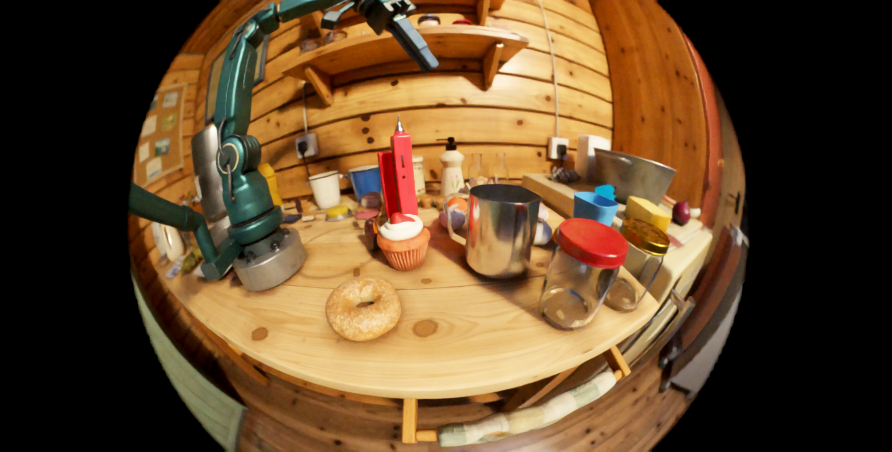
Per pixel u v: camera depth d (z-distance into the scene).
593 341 0.126
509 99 0.579
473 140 0.645
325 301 0.205
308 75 0.386
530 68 0.519
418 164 0.547
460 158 0.467
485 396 0.470
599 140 0.458
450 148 0.468
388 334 0.168
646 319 0.125
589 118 0.592
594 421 0.304
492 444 0.380
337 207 0.478
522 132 0.633
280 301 0.194
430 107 0.605
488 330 0.167
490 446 0.372
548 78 0.532
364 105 0.571
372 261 0.287
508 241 0.204
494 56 0.411
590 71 0.490
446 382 0.121
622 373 0.112
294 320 0.170
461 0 0.363
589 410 0.374
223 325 0.123
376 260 0.289
